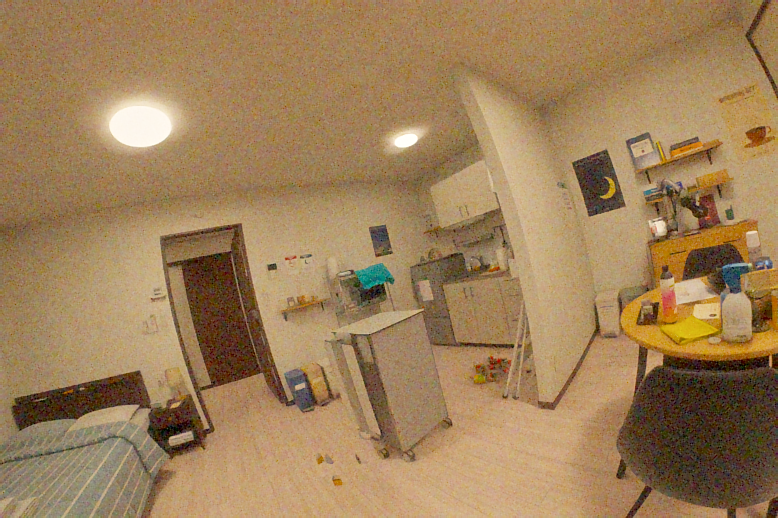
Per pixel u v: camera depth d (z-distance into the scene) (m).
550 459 0.970
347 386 1.396
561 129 2.237
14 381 0.808
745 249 0.920
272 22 0.871
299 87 1.408
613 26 1.081
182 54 0.813
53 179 0.956
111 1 0.401
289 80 1.314
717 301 0.548
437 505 0.914
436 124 2.388
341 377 1.436
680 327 0.550
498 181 1.493
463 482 1.028
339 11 0.928
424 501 0.959
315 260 2.961
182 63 0.861
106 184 1.373
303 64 1.222
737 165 1.009
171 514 0.812
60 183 1.032
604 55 1.415
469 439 1.379
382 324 1.496
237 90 1.225
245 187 2.569
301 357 2.637
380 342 1.383
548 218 1.723
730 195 1.102
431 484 1.073
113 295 1.627
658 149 1.514
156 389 1.695
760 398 0.152
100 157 1.096
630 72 1.523
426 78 1.636
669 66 1.230
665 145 1.476
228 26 0.793
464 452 1.270
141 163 1.403
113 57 0.607
